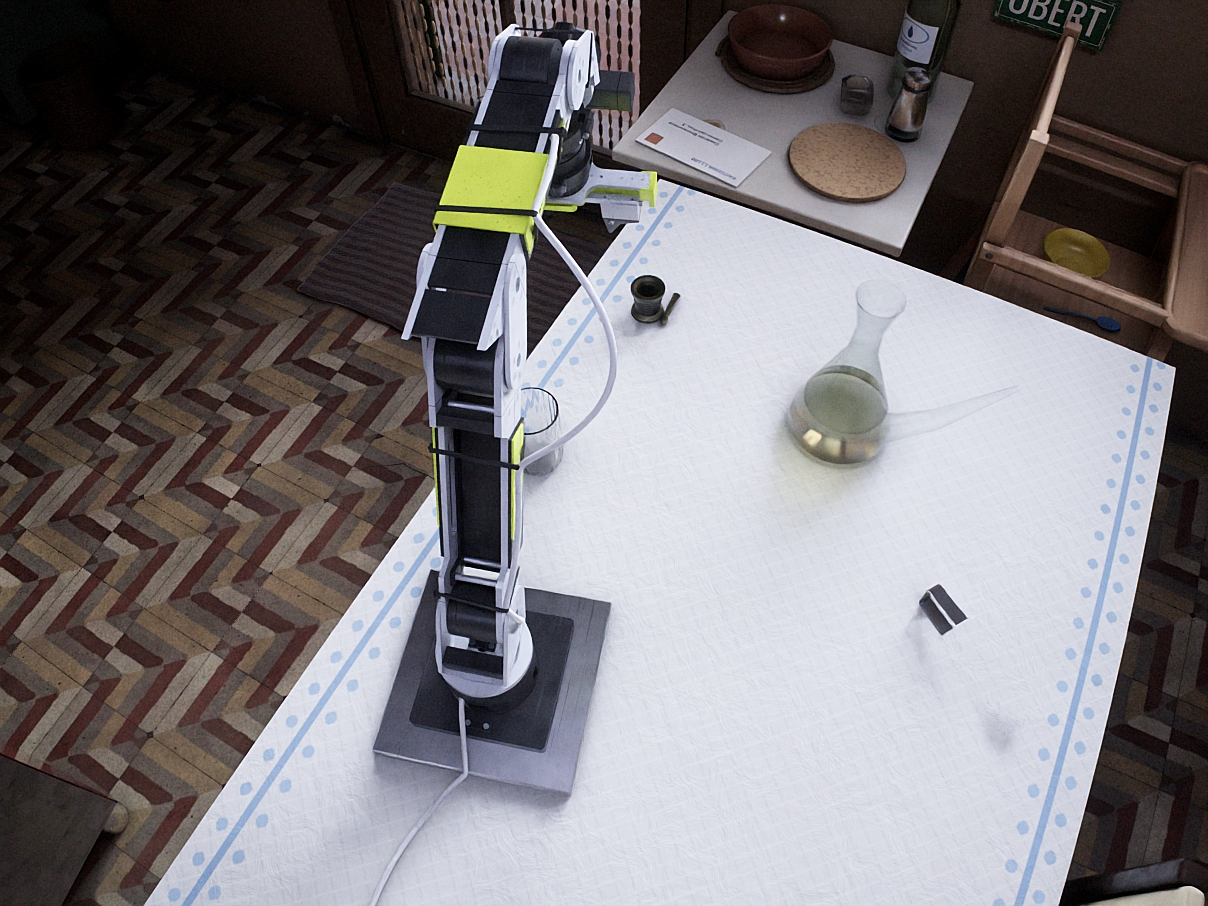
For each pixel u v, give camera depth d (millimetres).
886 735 875
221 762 1590
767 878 804
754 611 952
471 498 759
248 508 1888
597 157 2203
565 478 1046
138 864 1485
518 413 703
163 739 1612
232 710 1645
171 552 1831
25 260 2333
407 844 821
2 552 1832
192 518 1876
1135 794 1525
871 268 1226
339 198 2427
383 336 2146
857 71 1539
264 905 792
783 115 1467
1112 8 1318
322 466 1945
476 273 603
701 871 809
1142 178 1391
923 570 974
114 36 2752
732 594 963
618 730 884
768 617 948
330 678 916
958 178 1748
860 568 977
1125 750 1572
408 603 962
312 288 2224
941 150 1417
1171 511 1849
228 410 2033
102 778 1569
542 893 800
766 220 1280
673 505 1025
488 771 849
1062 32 1393
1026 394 1105
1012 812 829
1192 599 1734
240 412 2029
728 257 1240
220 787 1565
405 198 2406
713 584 970
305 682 914
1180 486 1883
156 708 1645
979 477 1039
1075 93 1483
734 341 1156
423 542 1003
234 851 819
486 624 771
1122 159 1415
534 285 2219
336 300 2200
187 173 2510
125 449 1977
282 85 2569
